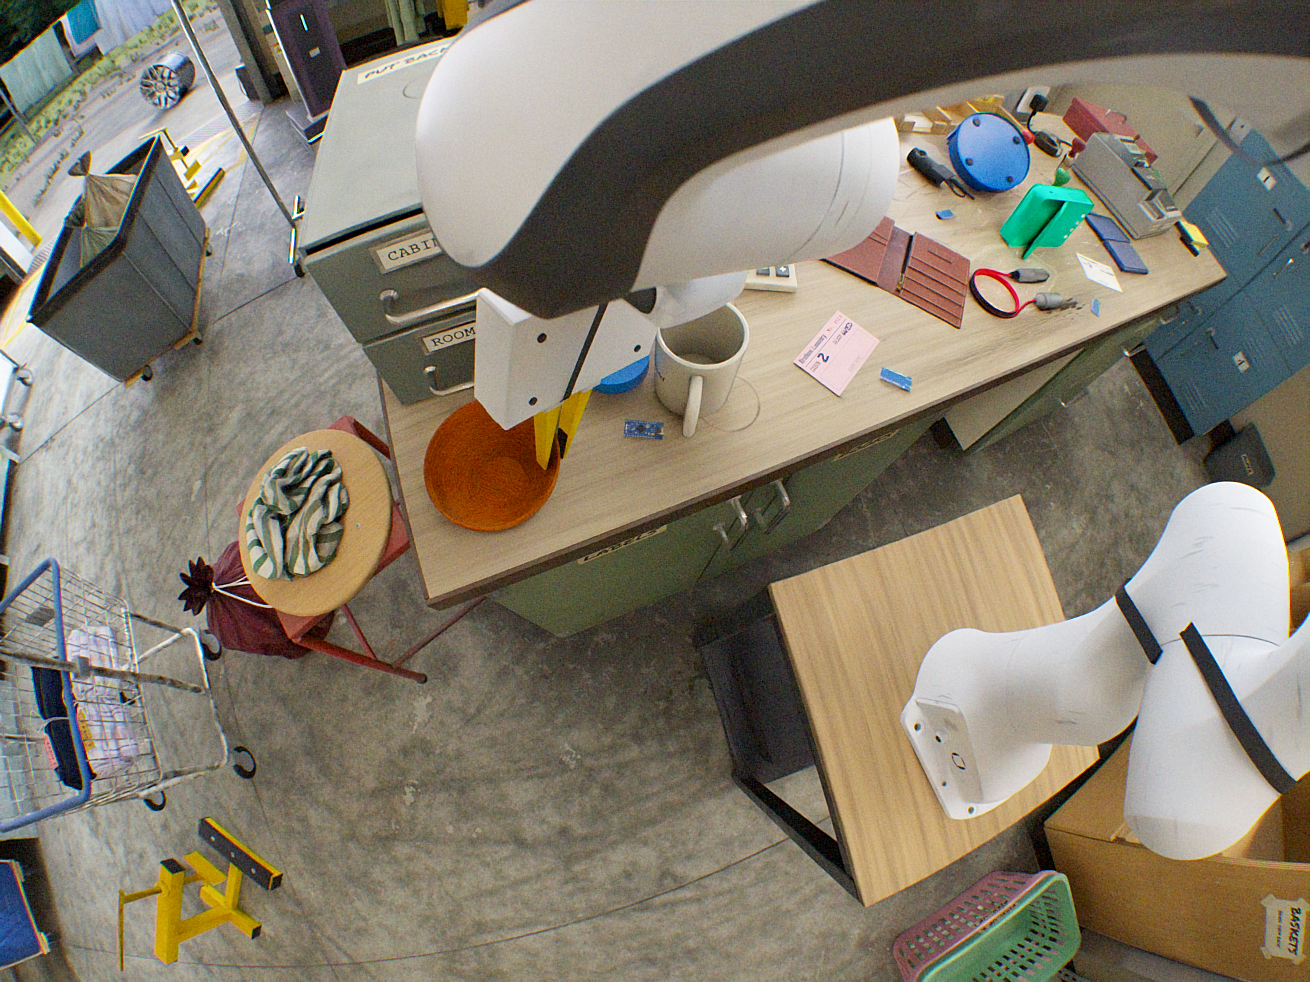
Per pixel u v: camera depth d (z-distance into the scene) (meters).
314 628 1.206
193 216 1.519
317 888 0.975
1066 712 0.297
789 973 0.981
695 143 0.077
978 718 0.407
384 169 0.319
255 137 2.148
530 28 0.080
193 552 1.291
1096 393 1.709
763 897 1.073
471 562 0.446
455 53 0.095
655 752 1.211
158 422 1.448
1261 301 1.014
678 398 0.474
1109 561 1.445
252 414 1.479
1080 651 0.299
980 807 0.449
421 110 0.110
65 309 0.925
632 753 1.207
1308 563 1.001
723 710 1.133
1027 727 0.345
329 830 1.050
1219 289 1.192
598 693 1.258
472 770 1.162
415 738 1.178
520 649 1.285
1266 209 0.838
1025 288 0.618
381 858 1.042
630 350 0.380
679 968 0.987
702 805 1.165
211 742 1.085
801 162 0.132
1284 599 0.157
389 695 1.212
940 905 1.047
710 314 0.466
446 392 0.445
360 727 1.171
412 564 1.344
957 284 0.594
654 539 0.649
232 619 0.906
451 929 0.986
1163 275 0.703
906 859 0.437
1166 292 0.682
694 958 1.000
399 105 0.356
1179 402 1.569
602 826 1.133
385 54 2.187
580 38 0.075
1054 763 0.472
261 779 1.073
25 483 1.286
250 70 2.024
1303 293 0.810
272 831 1.018
